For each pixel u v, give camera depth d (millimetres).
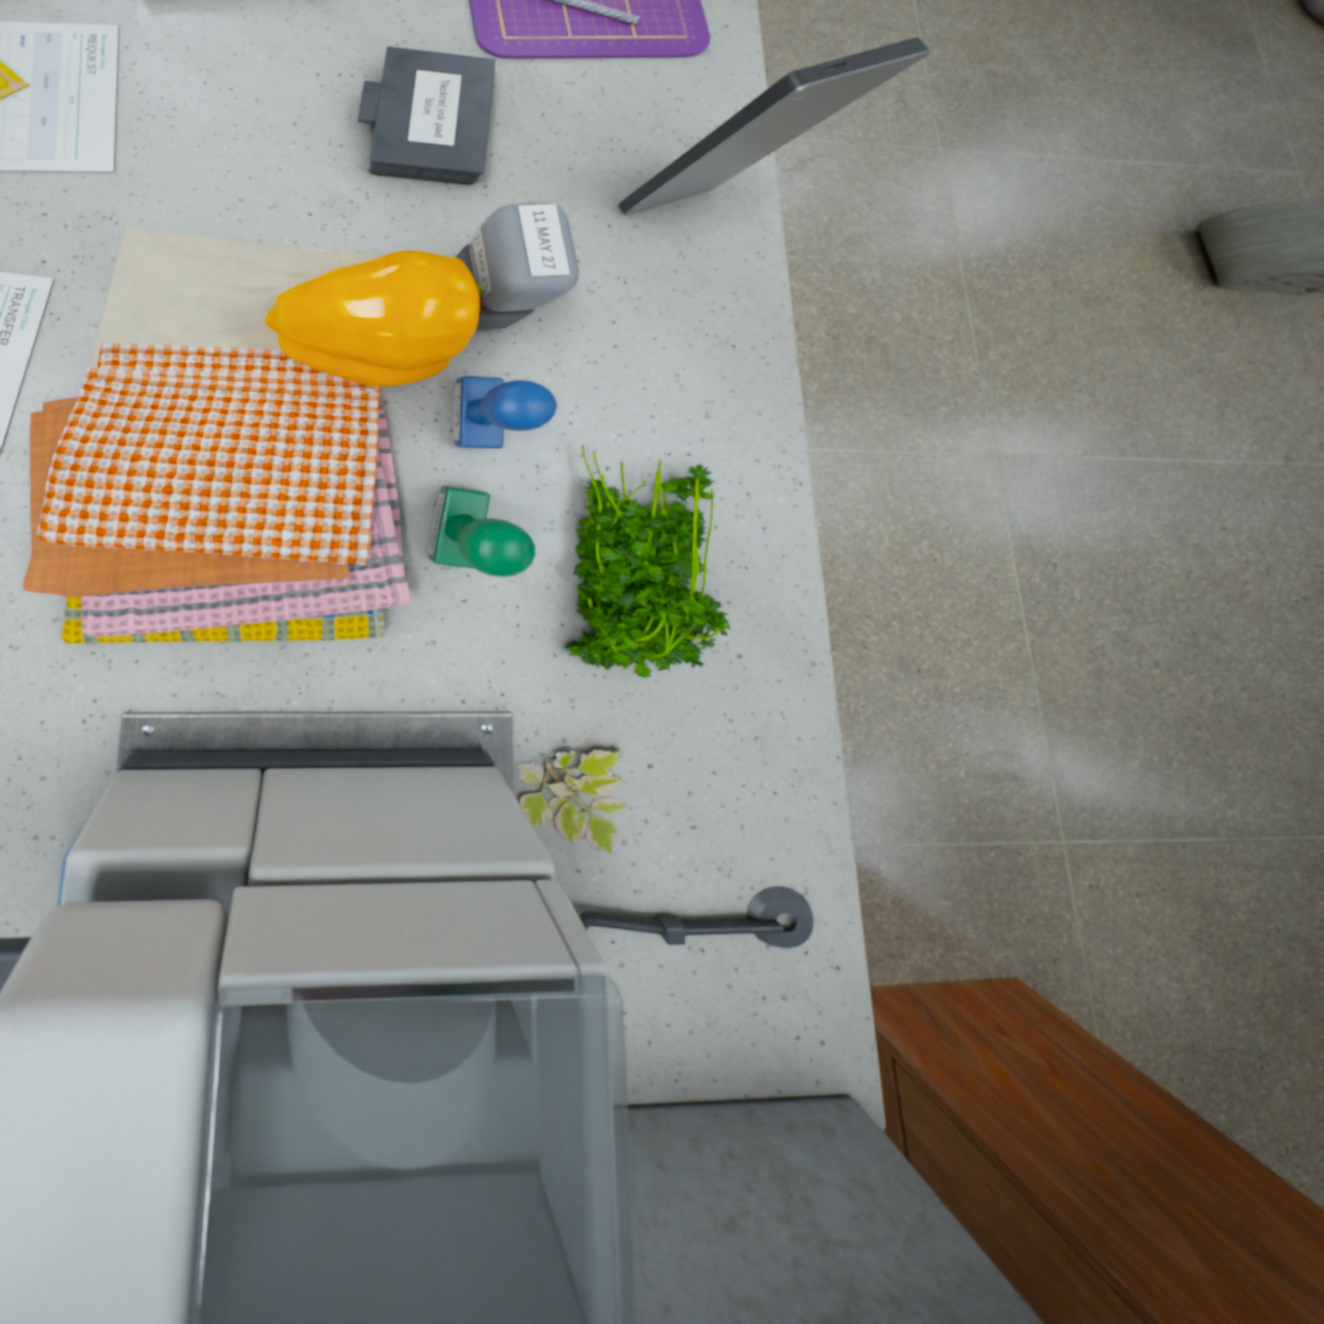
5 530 256
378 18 322
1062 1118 727
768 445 290
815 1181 208
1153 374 1154
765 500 284
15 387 267
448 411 281
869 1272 185
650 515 255
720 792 256
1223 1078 915
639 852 249
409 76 298
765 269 309
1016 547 1063
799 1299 179
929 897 936
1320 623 1076
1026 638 1031
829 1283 182
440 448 278
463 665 259
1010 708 1005
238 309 283
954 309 1151
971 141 1233
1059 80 1283
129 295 281
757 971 244
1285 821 1000
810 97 210
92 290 281
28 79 298
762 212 316
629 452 284
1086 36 1313
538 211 207
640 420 288
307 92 310
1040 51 1295
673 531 269
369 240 296
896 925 924
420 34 322
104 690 247
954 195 1204
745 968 244
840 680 993
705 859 251
